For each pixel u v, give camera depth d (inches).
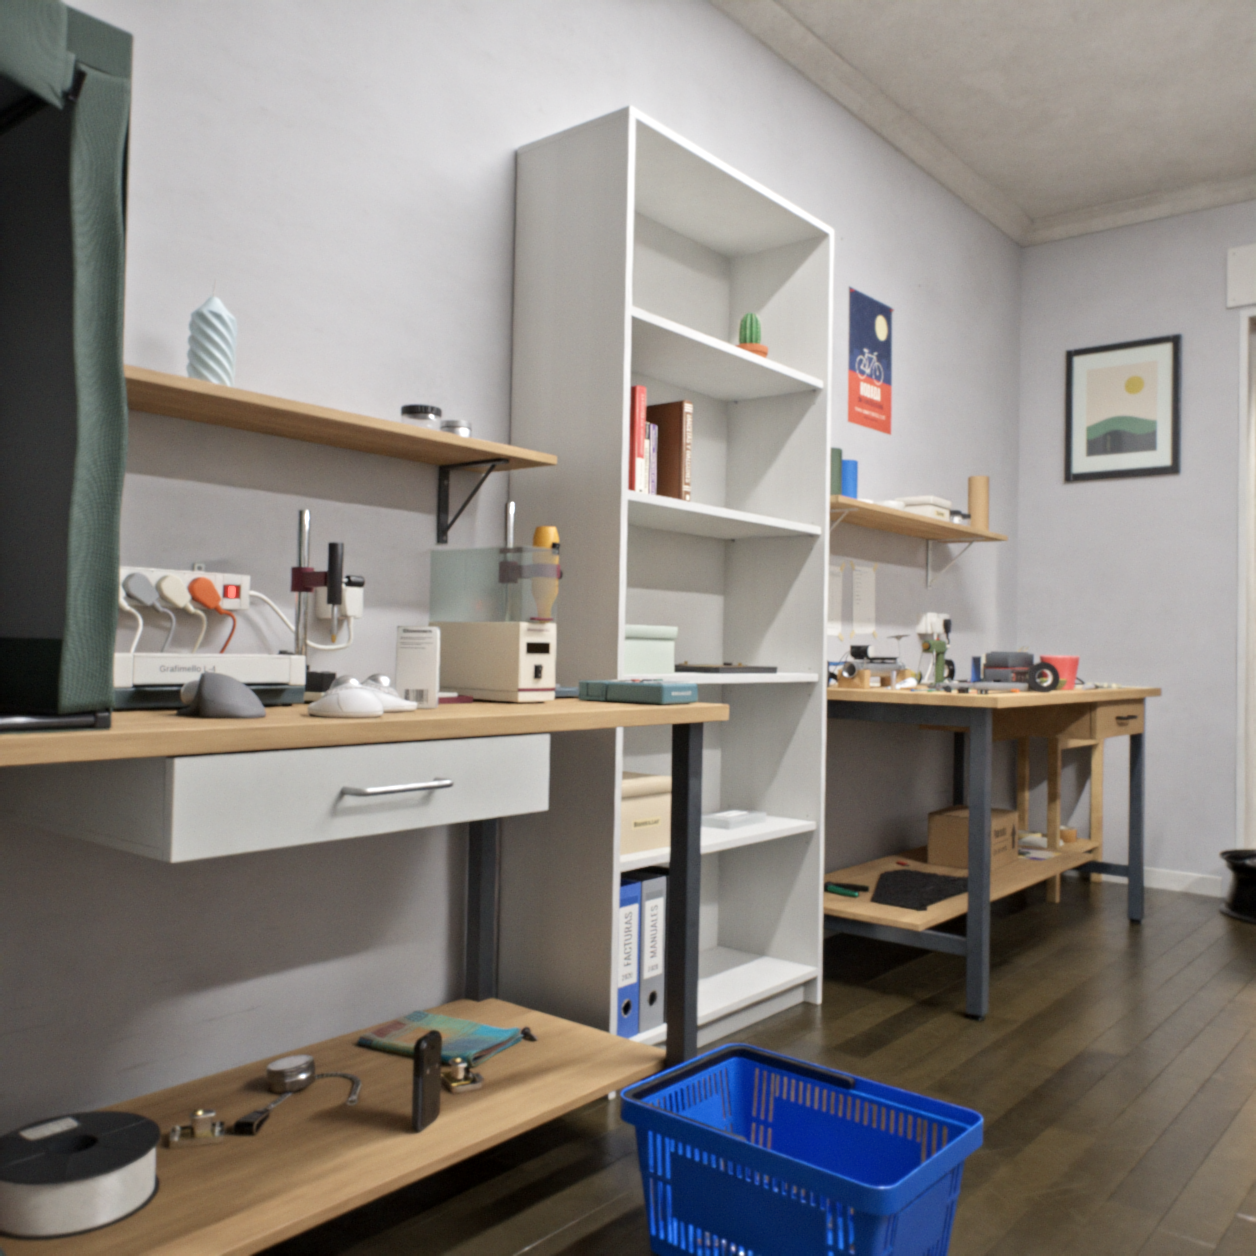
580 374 88.04
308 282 77.95
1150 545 168.30
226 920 73.17
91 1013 66.42
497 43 91.86
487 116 91.00
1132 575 169.78
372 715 54.57
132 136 68.29
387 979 83.27
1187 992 114.05
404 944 84.50
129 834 47.53
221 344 66.87
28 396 49.57
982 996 103.50
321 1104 66.58
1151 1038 99.99
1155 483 168.13
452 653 74.14
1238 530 160.85
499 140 92.04
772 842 111.40
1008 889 125.24
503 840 91.78
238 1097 67.34
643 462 92.12
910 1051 95.45
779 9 120.24
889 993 111.63
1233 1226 67.04
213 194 72.42
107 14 67.11
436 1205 67.56
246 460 74.26
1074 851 160.47
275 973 75.98
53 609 47.36
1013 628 179.58
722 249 114.24
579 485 87.74
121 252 44.27
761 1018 102.95
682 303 110.51
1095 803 169.48
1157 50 127.65
